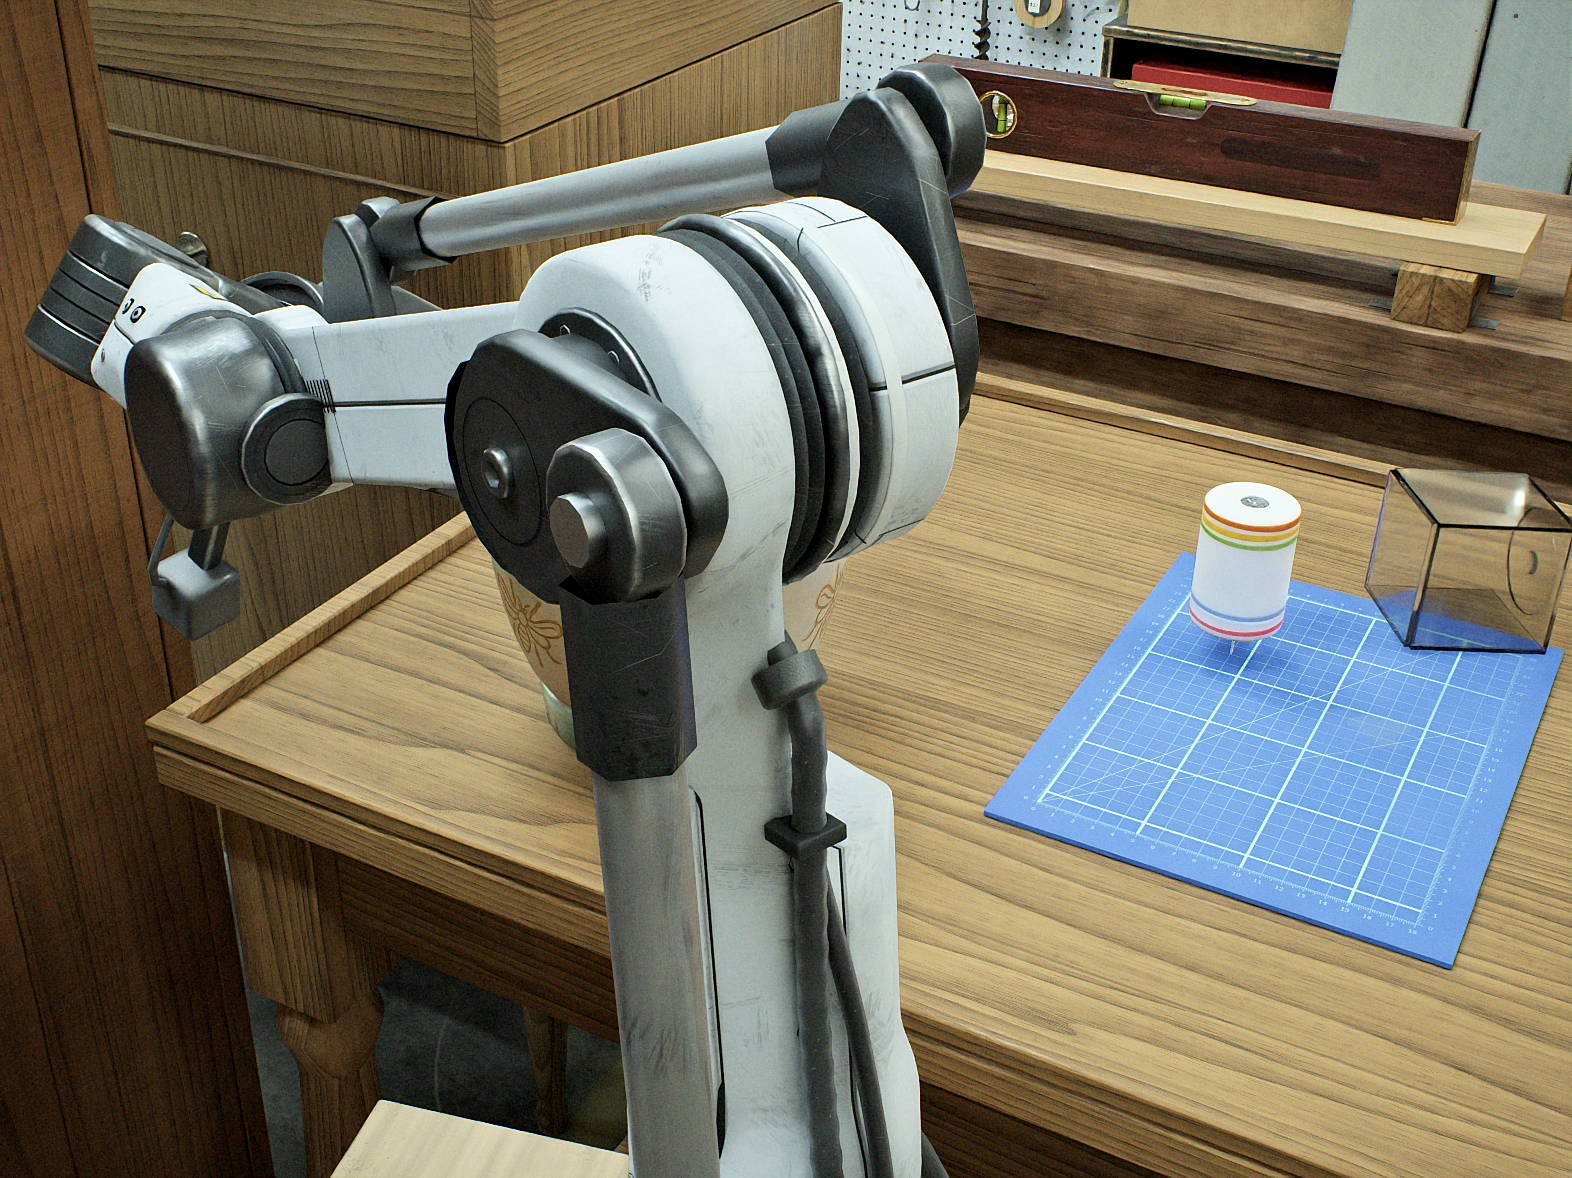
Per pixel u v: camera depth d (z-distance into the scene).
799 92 1.604
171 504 0.543
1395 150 1.257
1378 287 1.313
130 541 1.030
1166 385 1.379
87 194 0.943
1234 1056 0.766
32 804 1.014
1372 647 1.041
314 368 0.524
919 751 0.949
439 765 0.928
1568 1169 0.718
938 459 0.339
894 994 0.393
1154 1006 0.791
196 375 0.516
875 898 0.373
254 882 0.984
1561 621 1.077
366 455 0.513
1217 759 0.943
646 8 1.359
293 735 0.947
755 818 0.352
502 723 0.961
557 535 0.278
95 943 1.087
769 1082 0.378
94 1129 1.128
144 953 1.127
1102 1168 0.811
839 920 0.362
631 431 0.282
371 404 0.500
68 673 1.013
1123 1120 0.740
